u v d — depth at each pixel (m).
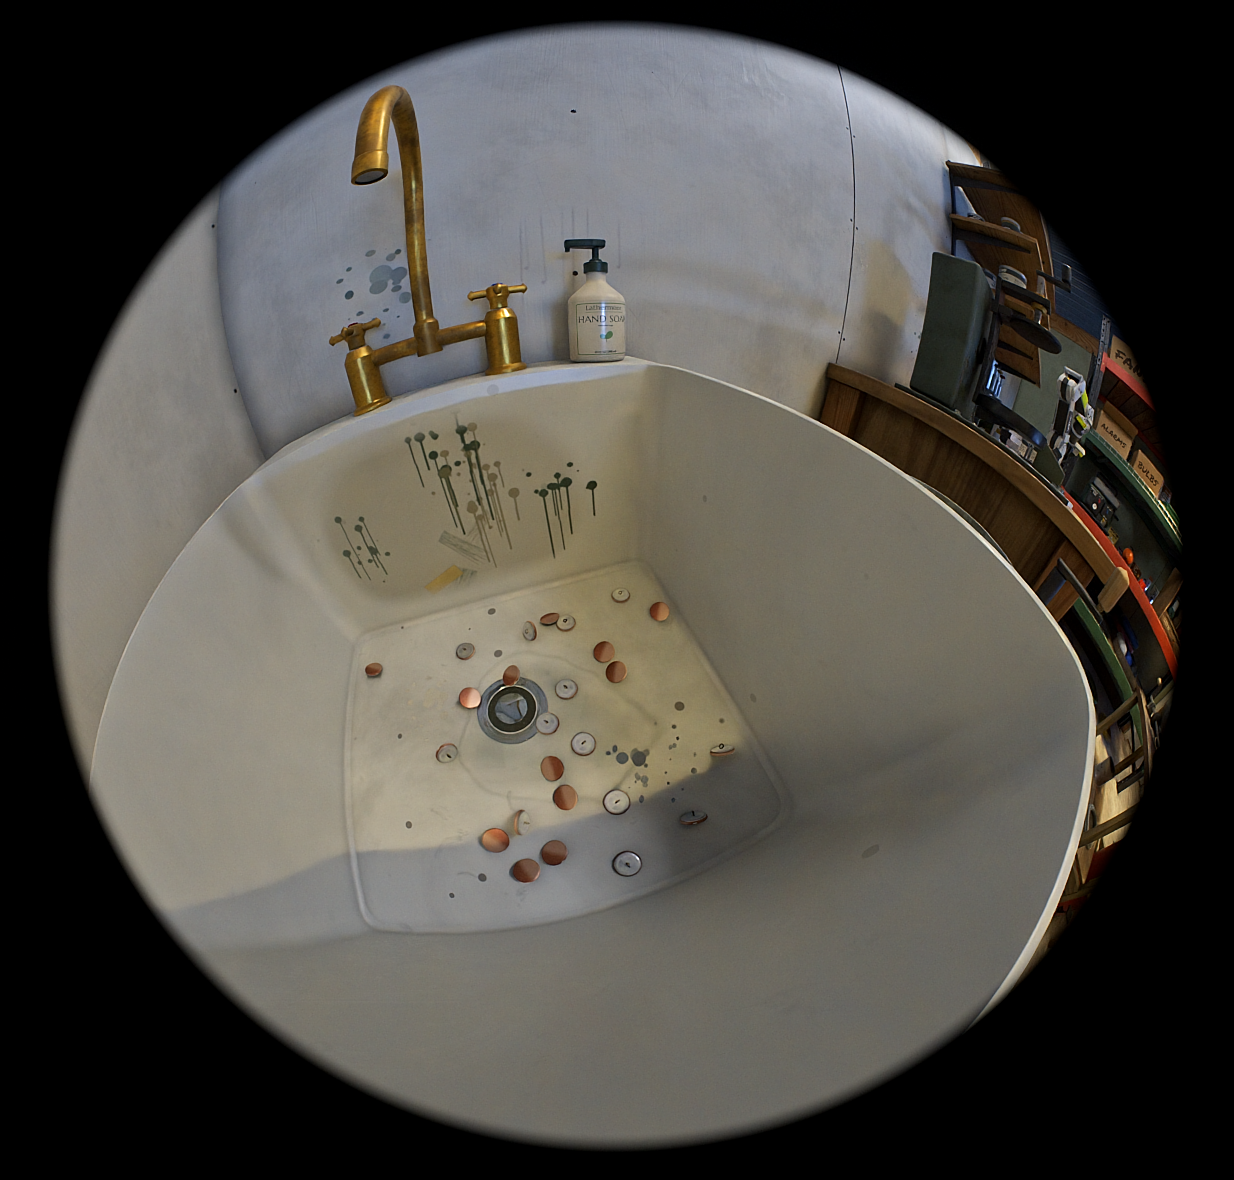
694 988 0.054
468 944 0.133
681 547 0.402
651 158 0.158
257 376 0.182
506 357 0.299
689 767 0.304
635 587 0.491
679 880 0.216
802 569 0.222
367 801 0.247
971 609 0.097
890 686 0.155
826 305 0.392
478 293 0.239
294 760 0.190
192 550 0.112
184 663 0.087
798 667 0.243
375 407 0.268
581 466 0.388
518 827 0.238
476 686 0.371
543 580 0.488
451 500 0.350
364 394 0.253
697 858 0.233
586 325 0.291
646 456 0.405
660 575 0.482
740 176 0.182
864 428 0.524
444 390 0.270
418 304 0.216
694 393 0.289
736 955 0.069
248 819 0.093
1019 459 0.210
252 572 0.203
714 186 0.202
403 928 0.147
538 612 0.457
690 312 0.376
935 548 0.116
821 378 0.527
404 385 0.320
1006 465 0.219
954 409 0.351
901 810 0.111
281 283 0.115
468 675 0.382
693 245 0.287
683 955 0.085
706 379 0.264
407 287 0.225
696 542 0.365
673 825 0.260
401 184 0.101
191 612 0.106
